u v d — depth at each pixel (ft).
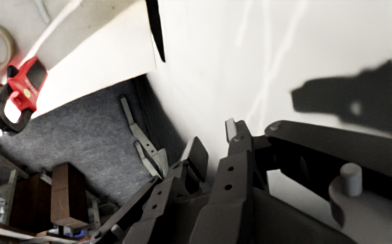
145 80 2.542
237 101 0.629
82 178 6.131
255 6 0.345
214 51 0.637
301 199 0.419
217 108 0.812
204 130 1.081
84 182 6.176
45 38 0.826
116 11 0.872
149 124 4.452
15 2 0.601
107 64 1.127
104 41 0.994
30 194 4.637
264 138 0.215
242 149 0.207
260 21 0.357
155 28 1.185
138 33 1.031
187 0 0.629
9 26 0.675
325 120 0.285
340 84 0.222
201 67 0.801
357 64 0.173
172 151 2.558
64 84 1.109
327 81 0.250
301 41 0.273
